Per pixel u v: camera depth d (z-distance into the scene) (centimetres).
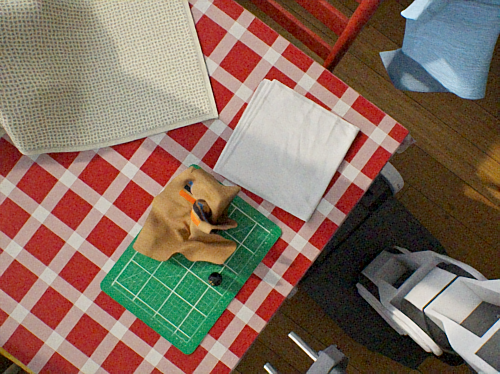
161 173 73.1
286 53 73.9
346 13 150.9
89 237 72.6
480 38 63.1
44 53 68.2
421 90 96.2
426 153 149.1
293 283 72.2
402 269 109.7
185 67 73.5
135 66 73.5
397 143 73.2
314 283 130.3
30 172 73.0
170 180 73.1
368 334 129.8
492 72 150.3
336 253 130.7
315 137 73.0
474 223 148.2
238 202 72.7
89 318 72.1
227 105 73.6
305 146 72.9
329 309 130.0
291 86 73.7
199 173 66.3
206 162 73.2
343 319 129.9
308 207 72.4
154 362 71.8
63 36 70.0
